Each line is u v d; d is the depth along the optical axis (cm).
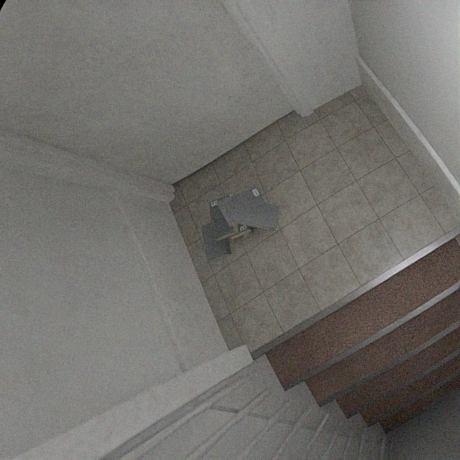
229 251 90.3
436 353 137.9
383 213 93.5
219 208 82.5
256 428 79.2
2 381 47.4
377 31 62.8
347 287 89.0
